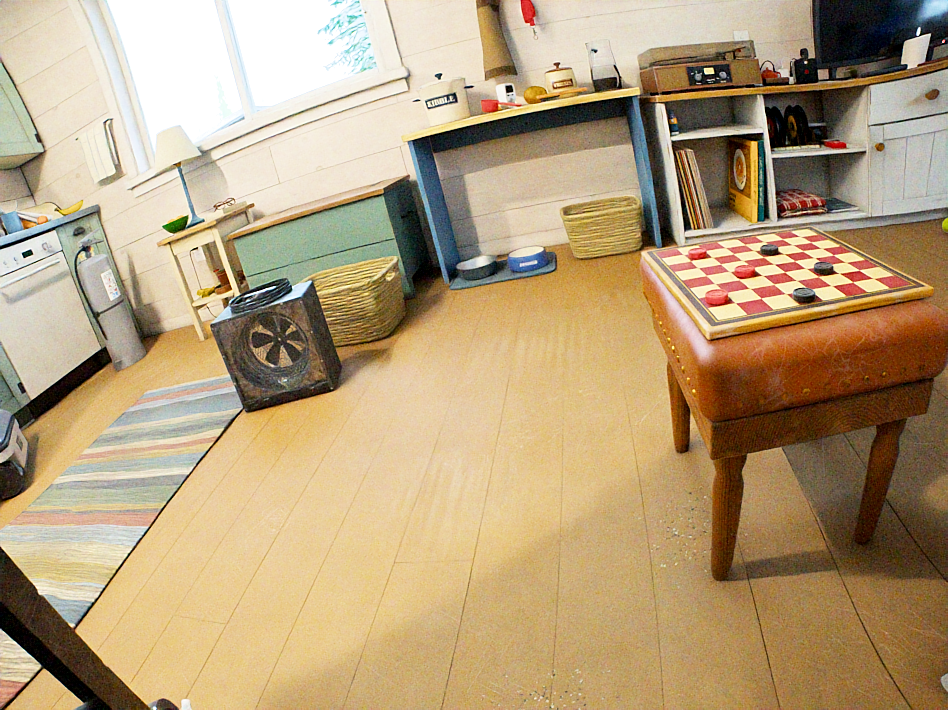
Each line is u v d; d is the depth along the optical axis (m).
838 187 1.917
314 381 1.556
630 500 0.869
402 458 1.159
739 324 0.506
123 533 1.106
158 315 2.967
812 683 0.476
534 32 1.931
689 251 0.713
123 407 1.962
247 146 2.409
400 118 2.260
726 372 0.491
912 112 1.487
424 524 0.947
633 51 1.957
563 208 2.210
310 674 0.686
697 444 0.946
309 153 2.392
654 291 0.722
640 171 2.062
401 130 2.286
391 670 0.673
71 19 2.167
